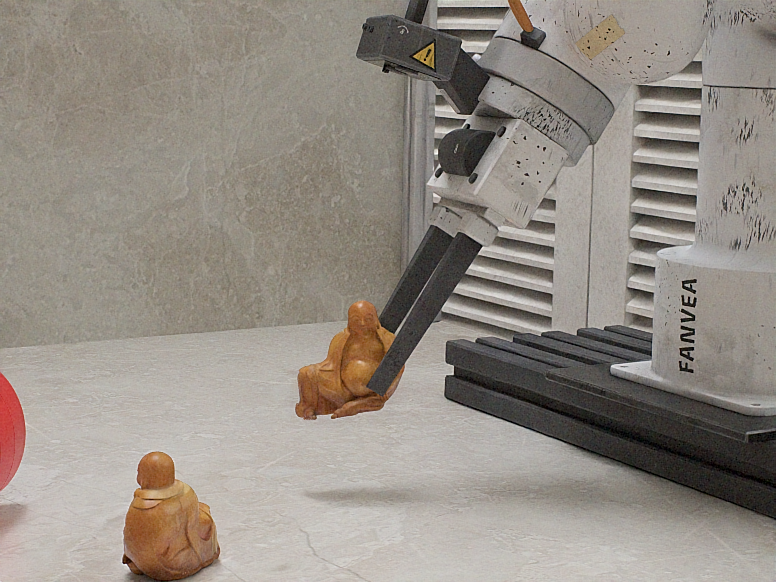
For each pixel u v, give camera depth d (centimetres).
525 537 83.0
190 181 134.5
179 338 134.1
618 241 173.5
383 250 144.6
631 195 171.8
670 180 167.2
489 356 108.8
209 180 135.3
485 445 101.3
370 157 142.6
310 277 141.3
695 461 92.0
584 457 98.9
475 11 196.2
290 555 79.4
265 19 135.8
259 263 138.7
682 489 92.3
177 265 134.9
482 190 85.9
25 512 85.5
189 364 123.8
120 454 97.5
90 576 75.8
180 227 134.6
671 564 79.2
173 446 99.6
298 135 138.8
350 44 140.1
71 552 79.2
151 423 105.2
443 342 134.6
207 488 90.7
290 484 91.8
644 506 88.8
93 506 86.8
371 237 143.8
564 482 93.3
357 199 142.5
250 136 136.6
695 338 93.3
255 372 121.4
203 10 132.9
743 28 92.4
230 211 136.6
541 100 86.9
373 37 86.8
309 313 141.7
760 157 92.3
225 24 134.1
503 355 108.4
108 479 92.1
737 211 93.2
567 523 85.5
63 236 129.7
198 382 117.6
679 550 81.3
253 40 135.5
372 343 88.5
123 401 111.2
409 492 90.7
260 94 136.5
